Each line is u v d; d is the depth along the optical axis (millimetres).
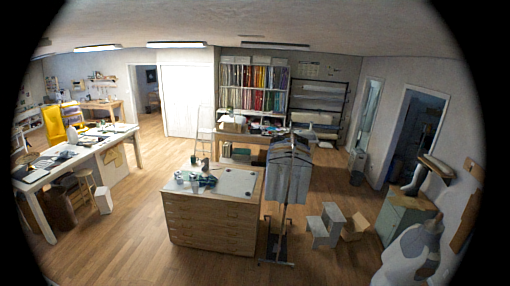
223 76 5673
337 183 4245
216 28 2182
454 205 2007
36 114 6626
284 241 2696
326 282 2260
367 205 3597
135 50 5952
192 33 2674
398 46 2245
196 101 5664
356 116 5421
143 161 4722
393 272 1078
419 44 1791
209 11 1360
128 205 3304
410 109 3977
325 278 2308
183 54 5163
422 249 983
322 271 2395
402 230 2438
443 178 2120
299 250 2682
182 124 6010
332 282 2259
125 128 3839
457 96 2066
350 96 5635
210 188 2325
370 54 4171
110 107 6168
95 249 2455
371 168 4247
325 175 4528
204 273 2318
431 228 974
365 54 4368
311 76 5582
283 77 5667
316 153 5600
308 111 5985
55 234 2560
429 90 2594
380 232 2807
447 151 2224
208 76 5337
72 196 2989
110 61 6196
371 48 2950
